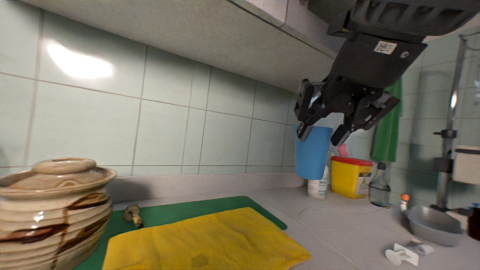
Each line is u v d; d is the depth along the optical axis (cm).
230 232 36.8
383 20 16.1
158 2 31.3
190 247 30.7
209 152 60.1
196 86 56.6
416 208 62.6
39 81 39.3
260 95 69.9
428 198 120.8
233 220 41.9
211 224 39.0
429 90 125.8
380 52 17.5
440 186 86.7
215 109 60.4
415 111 130.4
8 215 22.0
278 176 75.6
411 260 37.1
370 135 118.5
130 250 29.4
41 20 39.2
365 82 19.4
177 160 54.8
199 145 58.2
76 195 24.7
